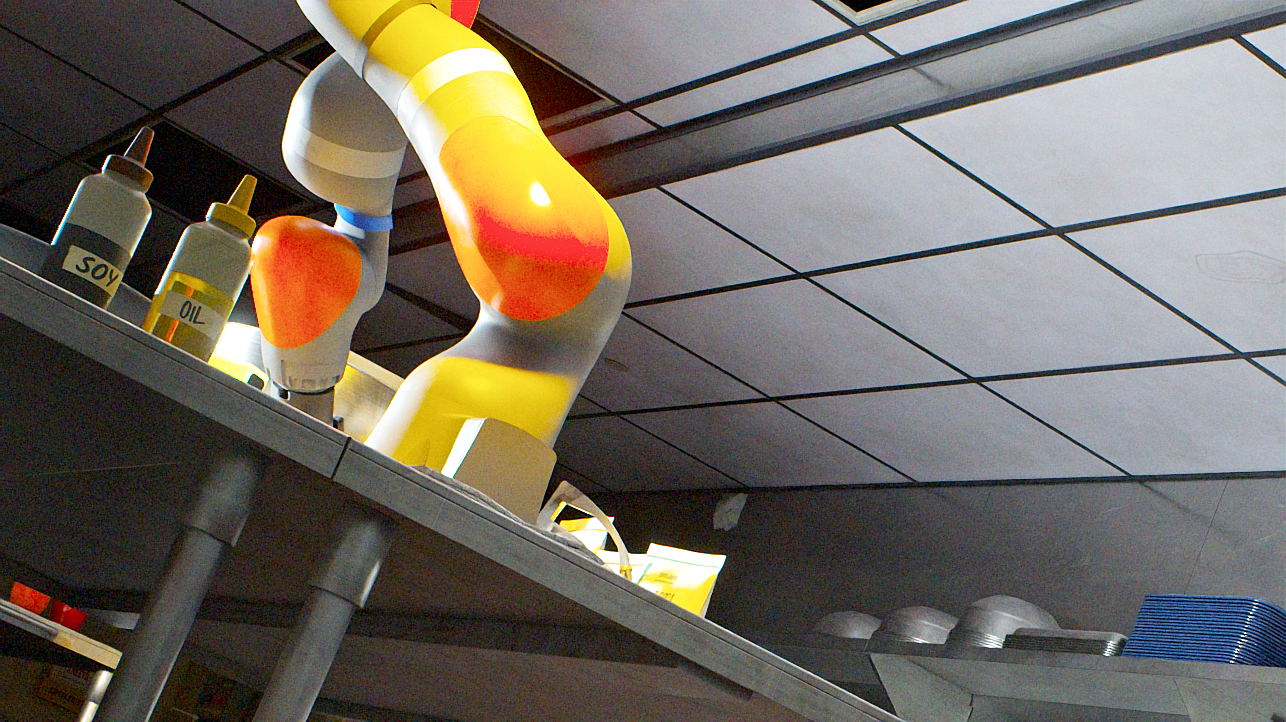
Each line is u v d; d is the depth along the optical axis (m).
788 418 8.536
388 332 9.556
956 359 7.228
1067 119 5.374
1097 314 6.433
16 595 5.550
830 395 8.063
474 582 2.604
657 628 2.334
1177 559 7.316
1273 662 6.272
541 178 2.680
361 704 4.405
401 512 2.201
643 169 6.823
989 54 5.435
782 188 6.437
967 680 7.704
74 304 2.049
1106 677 6.905
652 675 2.505
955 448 8.104
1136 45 4.935
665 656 2.430
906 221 6.323
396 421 2.682
